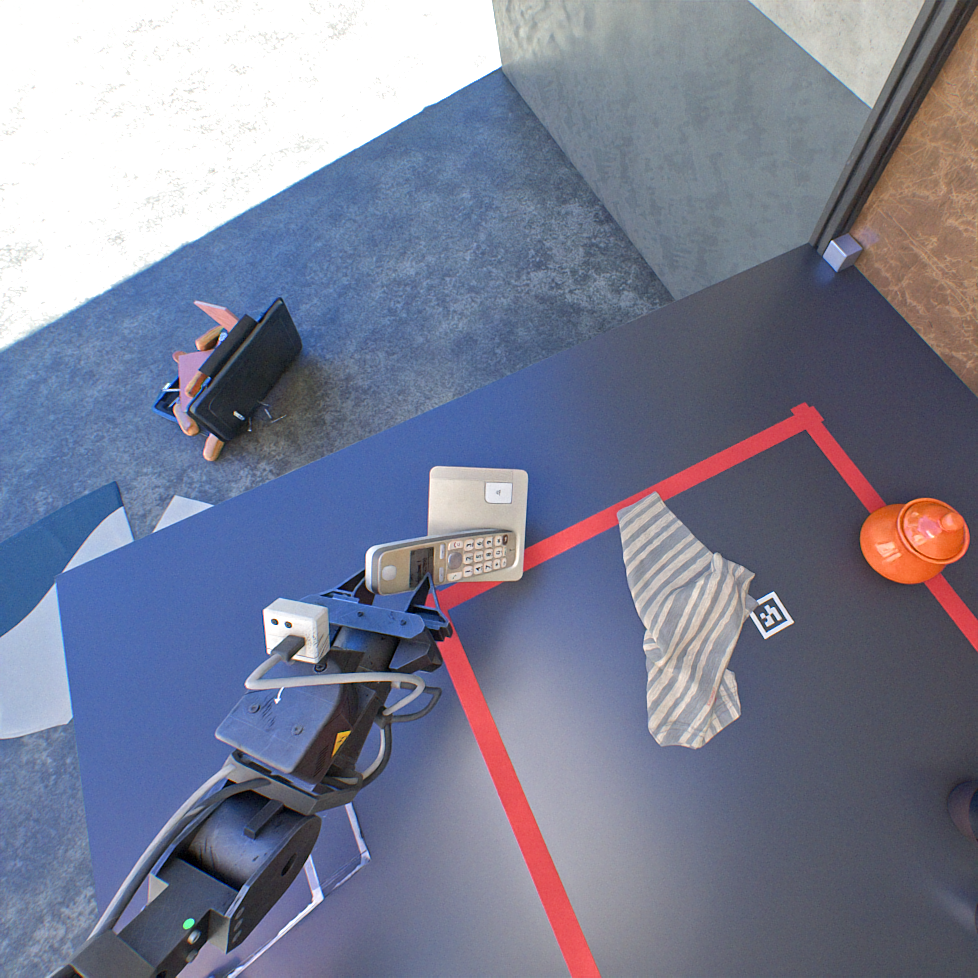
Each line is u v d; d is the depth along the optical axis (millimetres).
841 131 966
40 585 1516
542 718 609
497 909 542
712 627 630
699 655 624
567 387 776
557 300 1878
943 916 533
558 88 1939
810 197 1102
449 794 582
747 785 580
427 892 548
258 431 1698
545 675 626
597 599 659
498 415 761
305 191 2106
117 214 2076
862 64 874
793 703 610
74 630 656
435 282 1918
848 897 541
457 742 601
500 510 577
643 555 669
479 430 752
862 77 885
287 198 2093
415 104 2296
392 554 464
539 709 613
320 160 2173
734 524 693
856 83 899
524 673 628
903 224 743
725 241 1441
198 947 306
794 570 669
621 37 1444
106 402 1749
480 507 570
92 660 642
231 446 1679
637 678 623
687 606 621
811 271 851
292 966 527
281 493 721
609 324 1834
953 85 607
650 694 608
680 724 600
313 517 707
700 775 584
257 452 1670
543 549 684
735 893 543
